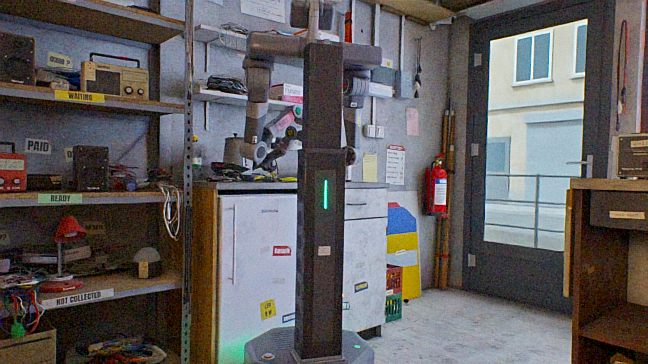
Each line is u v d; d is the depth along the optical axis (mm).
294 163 2709
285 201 2076
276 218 2046
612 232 1549
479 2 3541
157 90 2135
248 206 1944
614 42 2845
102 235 2006
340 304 1651
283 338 1856
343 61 1735
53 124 1868
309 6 1764
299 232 1651
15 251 1774
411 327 2745
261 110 1797
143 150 2111
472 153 3572
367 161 3134
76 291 1622
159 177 1818
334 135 1638
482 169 3531
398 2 3089
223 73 2374
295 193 2198
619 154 1288
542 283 3198
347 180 2435
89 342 1857
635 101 2761
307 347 1615
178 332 2108
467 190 3614
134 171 2088
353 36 2981
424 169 3585
